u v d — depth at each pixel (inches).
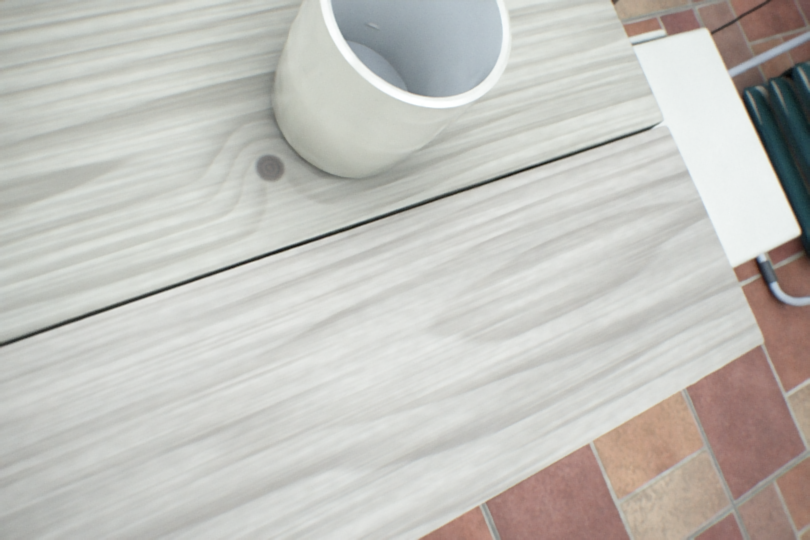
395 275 14.89
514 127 16.87
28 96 13.01
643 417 52.97
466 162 16.16
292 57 12.84
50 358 12.18
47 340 12.23
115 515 12.00
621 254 17.18
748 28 67.41
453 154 16.08
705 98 33.45
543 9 18.04
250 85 14.67
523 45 17.53
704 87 33.59
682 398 54.68
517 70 17.29
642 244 17.49
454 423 14.63
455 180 15.94
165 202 13.50
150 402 12.61
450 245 15.53
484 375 15.12
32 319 12.22
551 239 16.53
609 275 16.91
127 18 14.03
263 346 13.57
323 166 14.45
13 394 11.85
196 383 12.97
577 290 16.47
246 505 12.81
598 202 17.28
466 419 14.75
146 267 13.11
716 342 17.65
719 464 54.57
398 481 13.93
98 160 13.22
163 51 14.15
